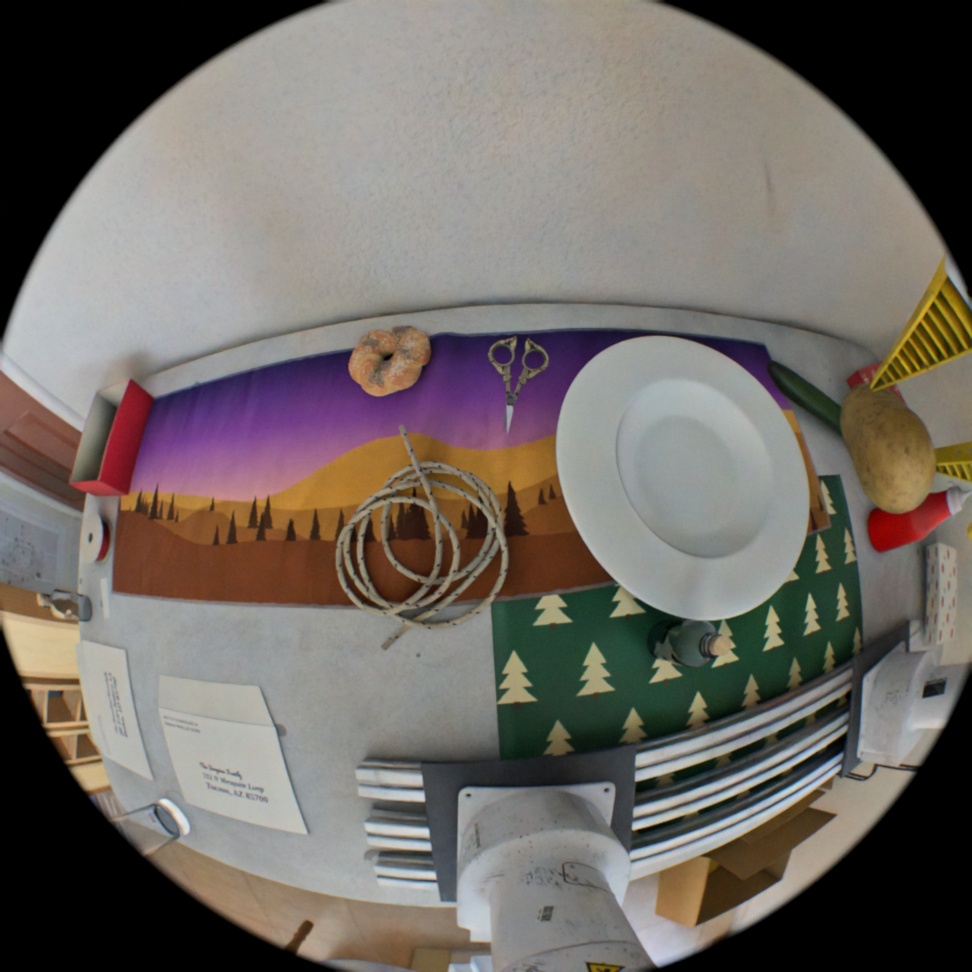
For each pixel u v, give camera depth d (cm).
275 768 25.5
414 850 23.8
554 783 24.0
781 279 39.0
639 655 31.1
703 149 22.6
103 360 34.5
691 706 29.3
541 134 23.4
